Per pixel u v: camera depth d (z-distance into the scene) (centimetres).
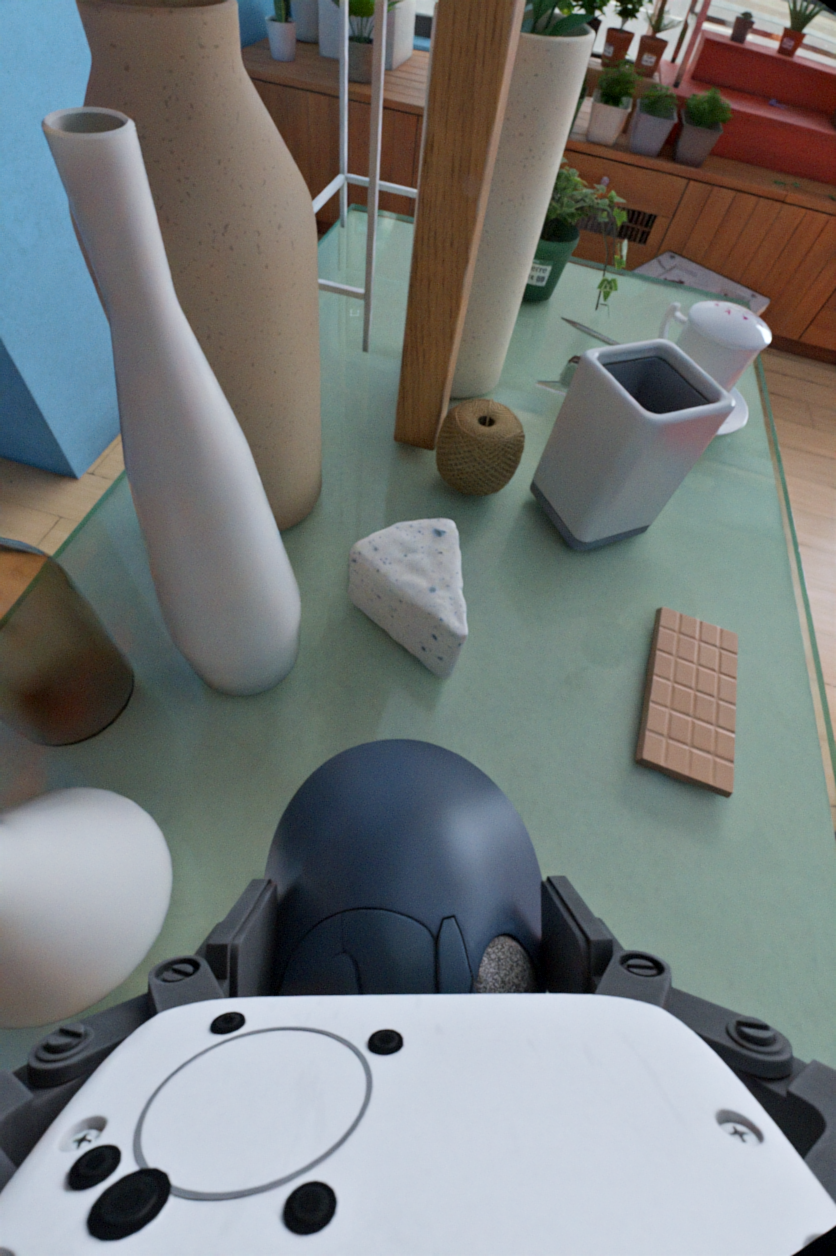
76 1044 9.8
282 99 228.2
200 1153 6.0
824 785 40.2
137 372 19.3
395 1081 7.0
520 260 48.5
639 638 45.8
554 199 66.5
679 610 47.9
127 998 29.3
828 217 209.9
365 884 14.4
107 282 17.1
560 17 40.8
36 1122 8.9
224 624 30.0
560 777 38.6
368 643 42.9
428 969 13.2
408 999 9.2
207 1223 5.2
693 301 80.7
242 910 13.6
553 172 43.8
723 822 37.9
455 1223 5.1
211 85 24.3
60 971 23.3
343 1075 7.2
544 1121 6.3
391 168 238.2
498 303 51.1
